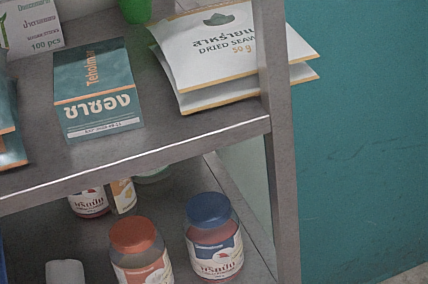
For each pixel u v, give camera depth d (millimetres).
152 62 997
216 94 872
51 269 1163
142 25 1111
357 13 1501
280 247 998
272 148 878
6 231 1289
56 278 1148
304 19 1461
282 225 964
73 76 852
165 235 1227
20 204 786
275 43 781
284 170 902
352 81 1611
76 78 846
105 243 1228
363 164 1792
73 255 1211
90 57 890
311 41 1501
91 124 833
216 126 836
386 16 1535
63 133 833
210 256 1063
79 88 824
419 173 1903
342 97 1629
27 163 823
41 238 1260
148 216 1277
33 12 1035
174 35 914
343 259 2003
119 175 813
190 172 1373
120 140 838
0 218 1325
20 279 1173
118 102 824
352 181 1814
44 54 1074
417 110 1750
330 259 1979
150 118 871
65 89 827
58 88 831
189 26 929
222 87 875
